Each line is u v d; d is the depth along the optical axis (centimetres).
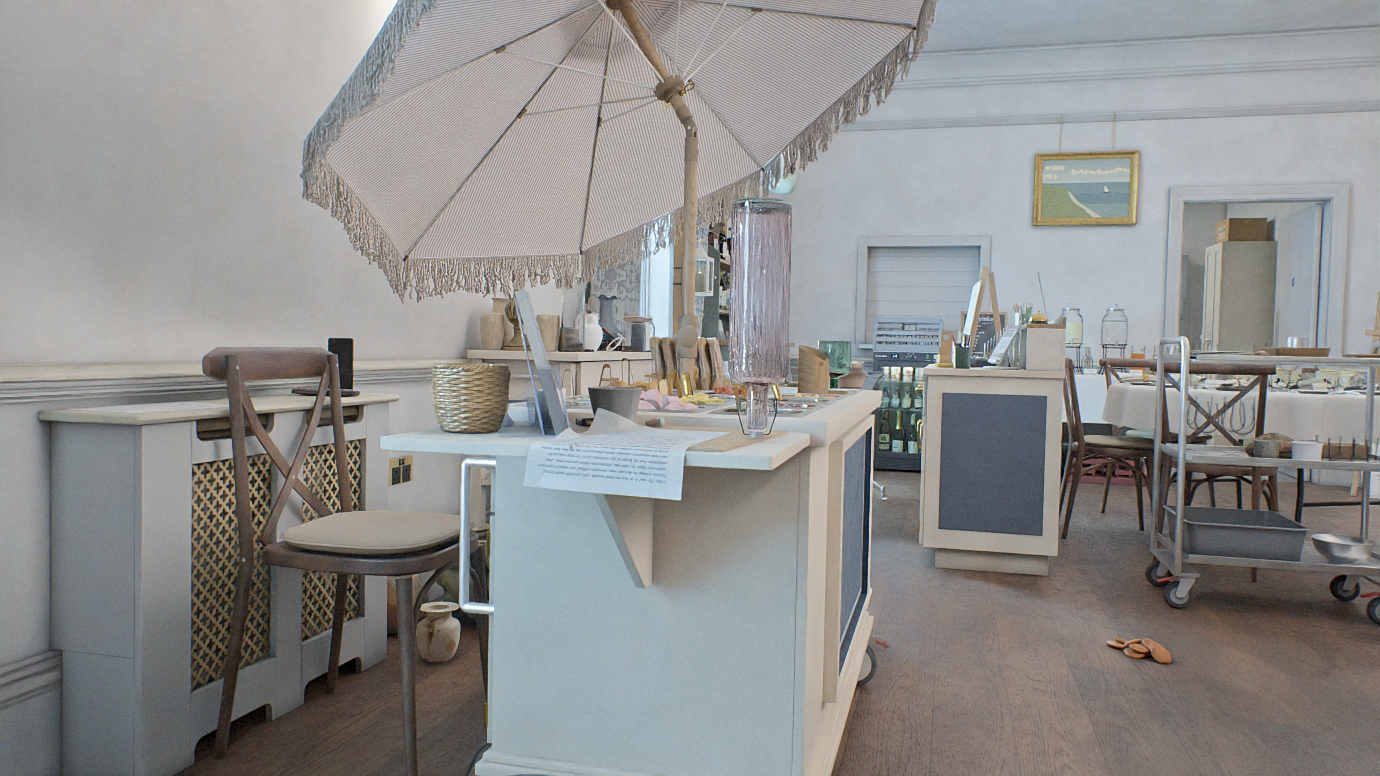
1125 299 739.4
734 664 161.5
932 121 767.9
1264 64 708.7
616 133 263.9
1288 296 775.9
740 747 161.7
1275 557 345.1
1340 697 266.1
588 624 167.8
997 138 758.9
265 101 257.8
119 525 195.5
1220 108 719.4
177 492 202.7
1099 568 417.7
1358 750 230.6
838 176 790.5
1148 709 253.4
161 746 200.9
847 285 791.4
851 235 789.4
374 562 205.7
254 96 253.8
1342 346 704.4
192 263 234.8
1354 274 701.2
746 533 160.3
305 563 209.7
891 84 268.0
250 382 252.9
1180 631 325.4
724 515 161.1
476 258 263.0
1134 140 734.5
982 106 761.0
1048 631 321.7
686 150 220.8
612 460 124.3
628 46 243.9
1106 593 374.5
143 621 195.3
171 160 227.7
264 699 230.7
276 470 232.7
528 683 171.0
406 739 203.3
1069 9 653.9
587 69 242.1
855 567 237.2
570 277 290.4
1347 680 280.3
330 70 284.0
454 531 222.3
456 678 265.2
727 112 274.9
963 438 404.7
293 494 238.4
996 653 297.0
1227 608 356.5
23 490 194.0
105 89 209.8
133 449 194.1
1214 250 868.2
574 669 168.7
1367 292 699.5
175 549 202.7
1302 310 740.4
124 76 214.4
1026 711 249.8
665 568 164.0
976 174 763.6
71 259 202.9
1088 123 742.2
